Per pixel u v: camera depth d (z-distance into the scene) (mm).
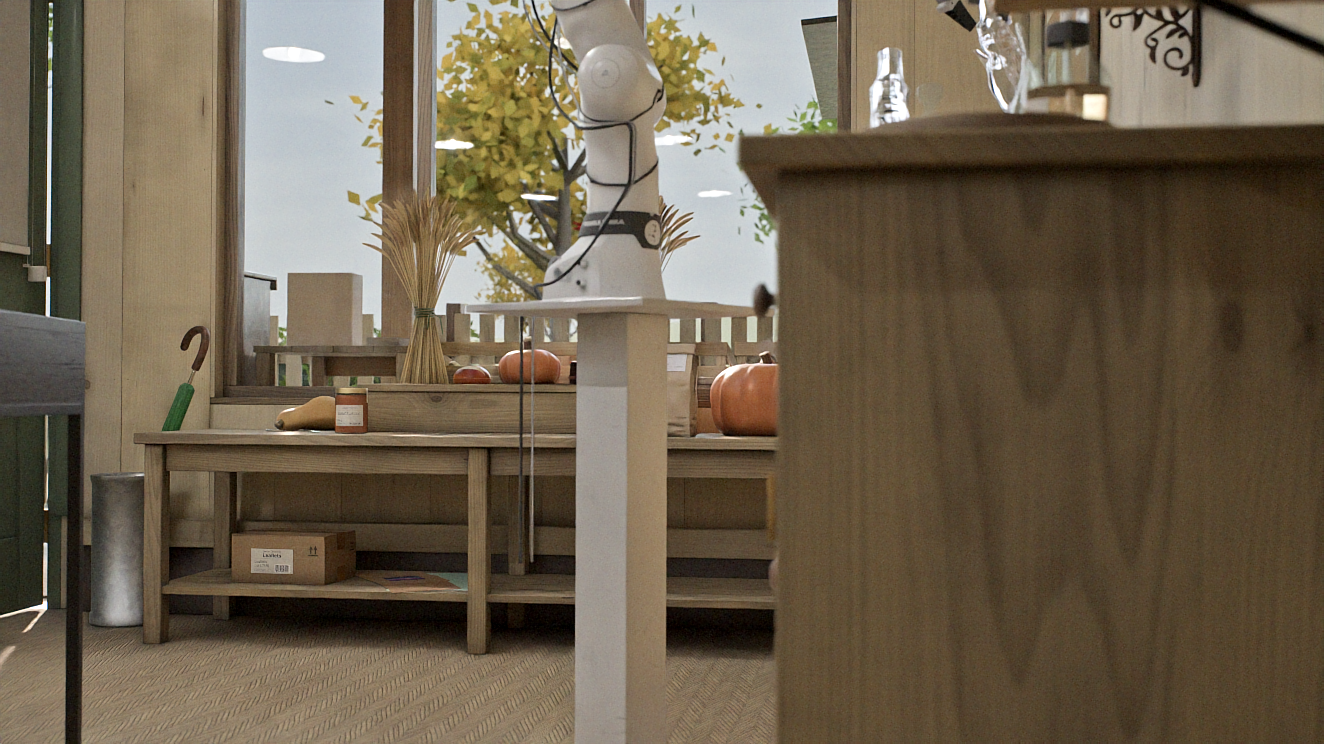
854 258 1164
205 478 4482
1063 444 1139
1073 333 1139
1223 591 1121
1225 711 1120
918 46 4194
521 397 2433
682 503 4275
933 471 1153
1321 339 1113
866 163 1136
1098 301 1137
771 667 3642
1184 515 1126
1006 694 1143
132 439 4518
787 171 1171
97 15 4550
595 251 2261
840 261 1165
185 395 4302
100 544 4216
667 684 3423
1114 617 1132
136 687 3359
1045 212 1143
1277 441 1117
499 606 4316
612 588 2263
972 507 1149
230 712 3103
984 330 1149
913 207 1158
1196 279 1127
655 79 2297
